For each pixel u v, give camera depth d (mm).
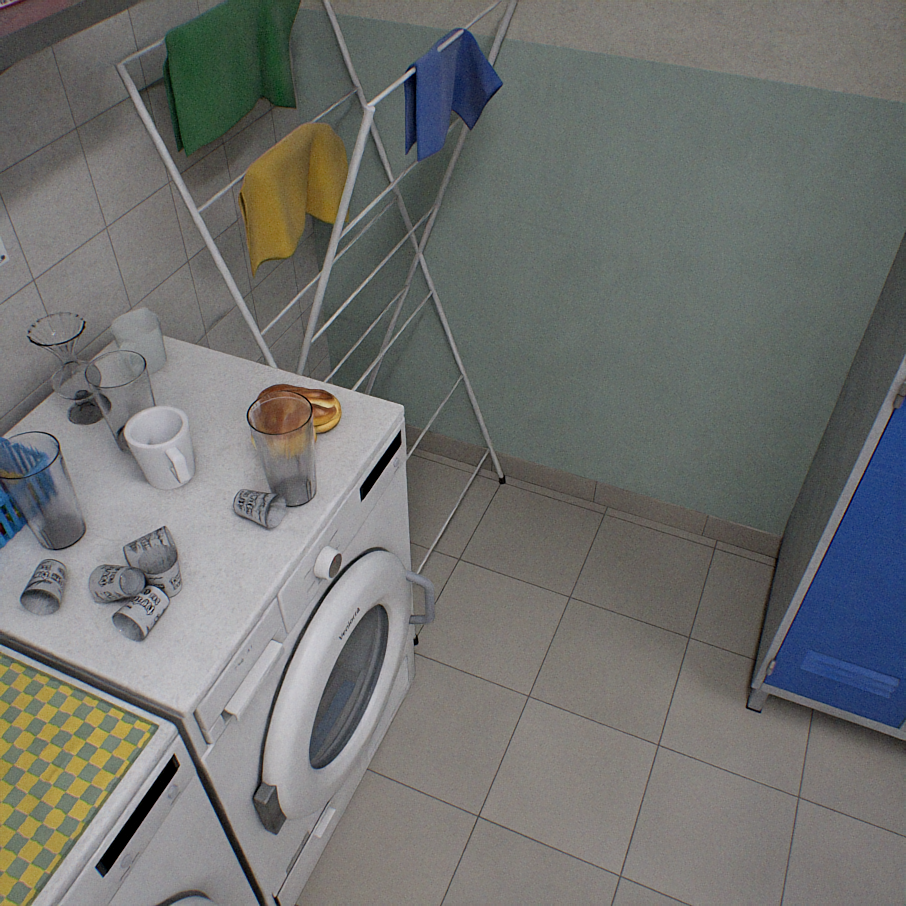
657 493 2287
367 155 1962
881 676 1670
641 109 1643
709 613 2136
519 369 2199
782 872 1694
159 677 1048
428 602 1585
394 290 2195
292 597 1208
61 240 1419
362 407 1400
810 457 2012
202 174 1707
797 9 1426
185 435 1224
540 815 1779
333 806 1670
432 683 1999
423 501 2403
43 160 1338
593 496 2384
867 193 1574
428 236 1998
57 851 898
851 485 1403
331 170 1741
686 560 2254
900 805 1788
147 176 1564
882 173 1541
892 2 1364
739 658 2044
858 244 1642
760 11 1451
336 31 1746
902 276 1461
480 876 1692
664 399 2075
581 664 2034
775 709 1949
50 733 994
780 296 1779
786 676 1783
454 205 1956
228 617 1110
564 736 1904
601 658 2046
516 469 2436
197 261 1773
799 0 1416
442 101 1358
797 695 1809
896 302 1442
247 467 1303
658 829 1757
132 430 1233
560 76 1665
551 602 2161
